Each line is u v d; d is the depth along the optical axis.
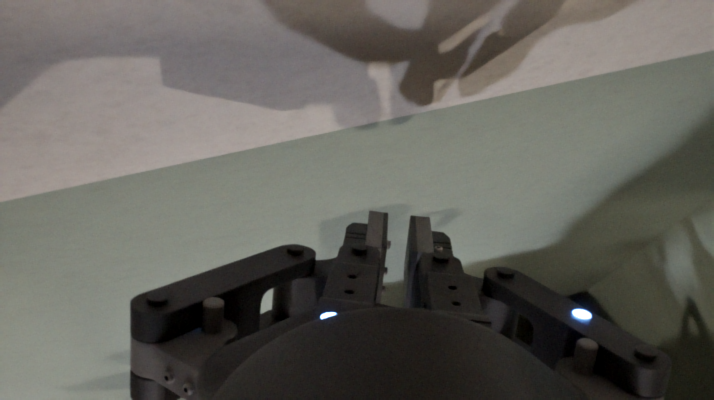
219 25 0.203
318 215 0.368
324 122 0.274
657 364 0.166
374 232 0.232
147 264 0.370
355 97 0.262
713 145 0.430
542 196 0.437
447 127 0.308
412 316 0.120
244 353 0.155
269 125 0.265
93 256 0.341
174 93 0.230
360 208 0.374
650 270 0.672
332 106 0.264
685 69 0.315
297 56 0.228
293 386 0.105
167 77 0.220
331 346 0.113
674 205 0.547
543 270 0.651
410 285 0.224
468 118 0.305
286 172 0.308
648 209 0.538
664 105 0.349
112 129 0.240
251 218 0.348
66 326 0.434
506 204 0.434
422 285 0.198
